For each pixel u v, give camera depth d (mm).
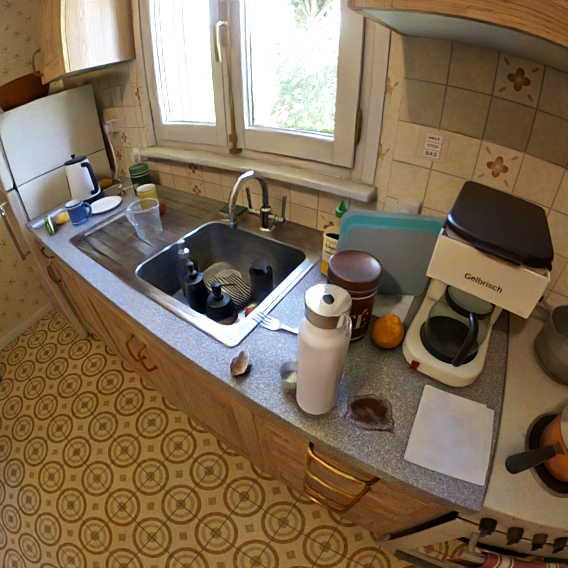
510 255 352
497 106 531
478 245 368
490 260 384
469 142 615
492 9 242
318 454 637
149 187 1149
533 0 196
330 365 403
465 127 601
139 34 910
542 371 566
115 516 970
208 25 759
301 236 979
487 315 479
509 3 222
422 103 624
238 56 782
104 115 1337
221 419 921
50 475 1046
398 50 582
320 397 459
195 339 649
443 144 652
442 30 400
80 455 1162
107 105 1266
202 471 1184
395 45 578
